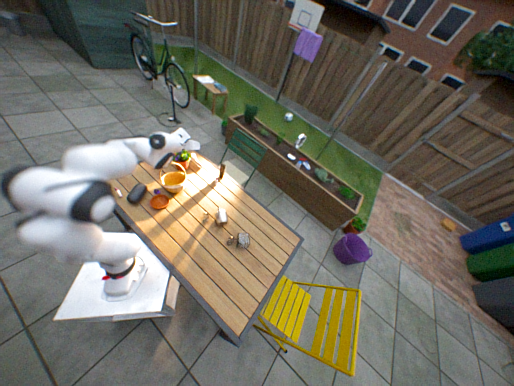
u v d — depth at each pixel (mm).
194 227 1093
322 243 2226
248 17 4306
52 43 3218
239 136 1737
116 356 1125
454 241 3205
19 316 1107
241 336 825
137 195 1048
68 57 3092
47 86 2476
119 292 790
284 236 1260
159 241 978
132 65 3473
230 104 3880
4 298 1133
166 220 1066
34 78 2495
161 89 3385
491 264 2555
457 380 1681
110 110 2565
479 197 3324
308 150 3648
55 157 1845
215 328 1367
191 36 5439
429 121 3227
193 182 1313
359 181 3509
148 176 1224
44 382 985
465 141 3074
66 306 750
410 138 3519
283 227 1308
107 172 476
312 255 2066
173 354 1209
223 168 1336
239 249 1093
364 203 3076
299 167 2368
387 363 1587
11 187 373
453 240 3216
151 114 2805
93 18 2723
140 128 2522
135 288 853
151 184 1192
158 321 1290
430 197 3796
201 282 915
